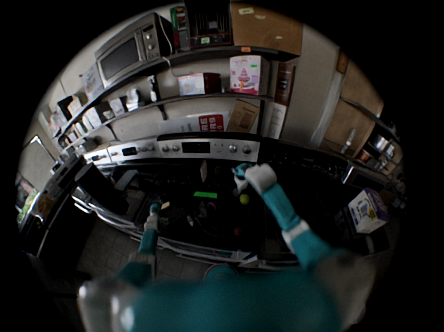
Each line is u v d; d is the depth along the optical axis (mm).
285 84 560
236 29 250
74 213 1448
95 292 58
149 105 776
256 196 692
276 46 288
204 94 685
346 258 72
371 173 399
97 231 1521
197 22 268
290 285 58
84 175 550
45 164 1191
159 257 1306
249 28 227
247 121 869
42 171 1122
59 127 810
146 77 798
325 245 134
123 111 824
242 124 903
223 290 66
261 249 498
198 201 700
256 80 547
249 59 439
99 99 809
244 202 624
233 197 701
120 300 63
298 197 662
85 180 570
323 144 974
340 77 335
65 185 1103
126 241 1433
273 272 90
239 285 70
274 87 766
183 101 1070
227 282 77
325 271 73
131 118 1260
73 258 1044
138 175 765
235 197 700
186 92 755
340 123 679
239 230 551
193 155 810
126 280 123
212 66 715
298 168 651
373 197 317
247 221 598
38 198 625
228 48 374
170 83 886
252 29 229
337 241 434
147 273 193
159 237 721
